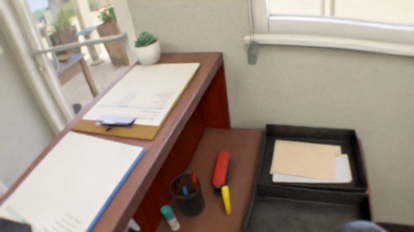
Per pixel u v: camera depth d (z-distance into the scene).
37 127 1.373
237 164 0.752
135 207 0.340
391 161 0.769
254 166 0.734
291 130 0.783
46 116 1.416
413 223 0.945
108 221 0.297
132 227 0.487
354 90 0.668
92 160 0.400
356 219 0.507
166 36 0.775
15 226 0.283
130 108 0.524
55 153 0.431
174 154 0.687
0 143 1.097
